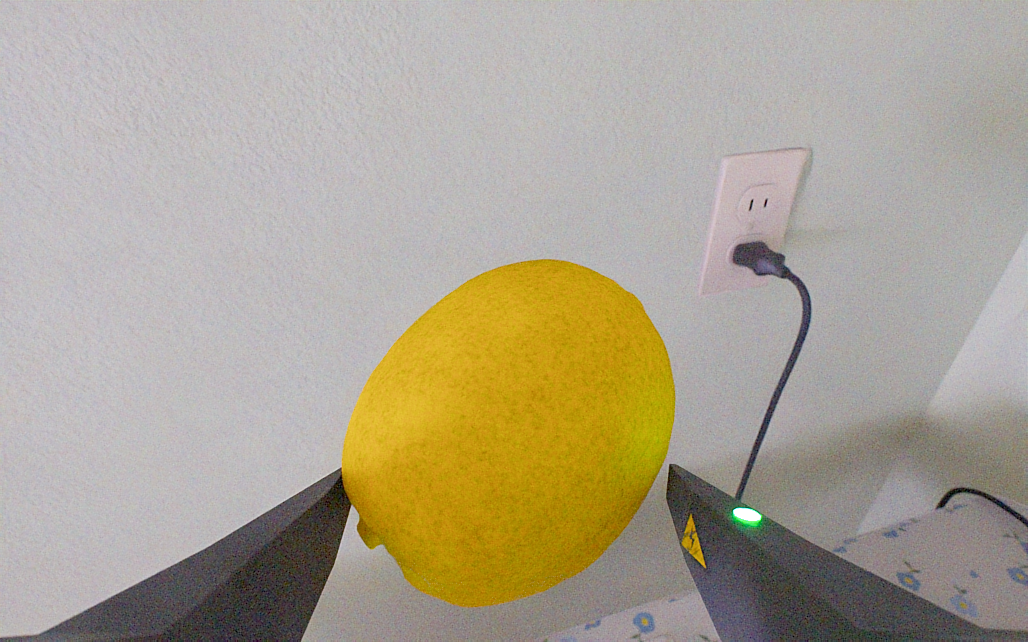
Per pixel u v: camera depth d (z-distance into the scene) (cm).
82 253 26.4
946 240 45.1
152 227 26.7
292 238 29.0
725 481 55.8
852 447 59.8
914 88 35.6
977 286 50.0
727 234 37.0
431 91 27.0
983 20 34.3
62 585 37.5
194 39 23.1
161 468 34.6
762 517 9.2
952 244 45.6
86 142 24.0
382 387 10.0
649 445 10.2
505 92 28.1
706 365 44.8
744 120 33.2
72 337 28.4
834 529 70.4
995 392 52.6
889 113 36.1
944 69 35.5
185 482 35.7
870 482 65.9
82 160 24.3
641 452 10.0
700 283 39.0
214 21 23.0
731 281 39.6
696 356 43.8
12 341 27.7
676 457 50.8
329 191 28.2
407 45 25.6
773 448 55.0
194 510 37.3
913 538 42.7
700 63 30.3
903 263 45.1
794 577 7.4
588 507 9.1
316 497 10.2
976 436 55.1
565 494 8.8
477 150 29.3
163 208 26.3
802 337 34.0
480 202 31.0
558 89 28.8
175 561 39.3
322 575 10.4
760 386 48.6
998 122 39.5
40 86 22.5
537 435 8.8
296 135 26.3
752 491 58.6
